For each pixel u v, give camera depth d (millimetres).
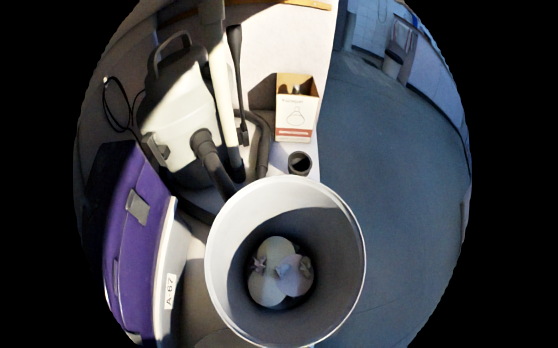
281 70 561
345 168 679
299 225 354
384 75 1309
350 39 1399
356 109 898
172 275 316
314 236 340
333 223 264
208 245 201
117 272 129
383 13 1000
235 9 377
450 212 526
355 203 599
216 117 369
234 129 374
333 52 1414
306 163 493
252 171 555
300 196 278
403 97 1116
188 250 419
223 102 306
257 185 249
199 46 323
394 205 588
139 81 425
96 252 97
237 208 249
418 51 803
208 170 317
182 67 267
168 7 303
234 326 151
